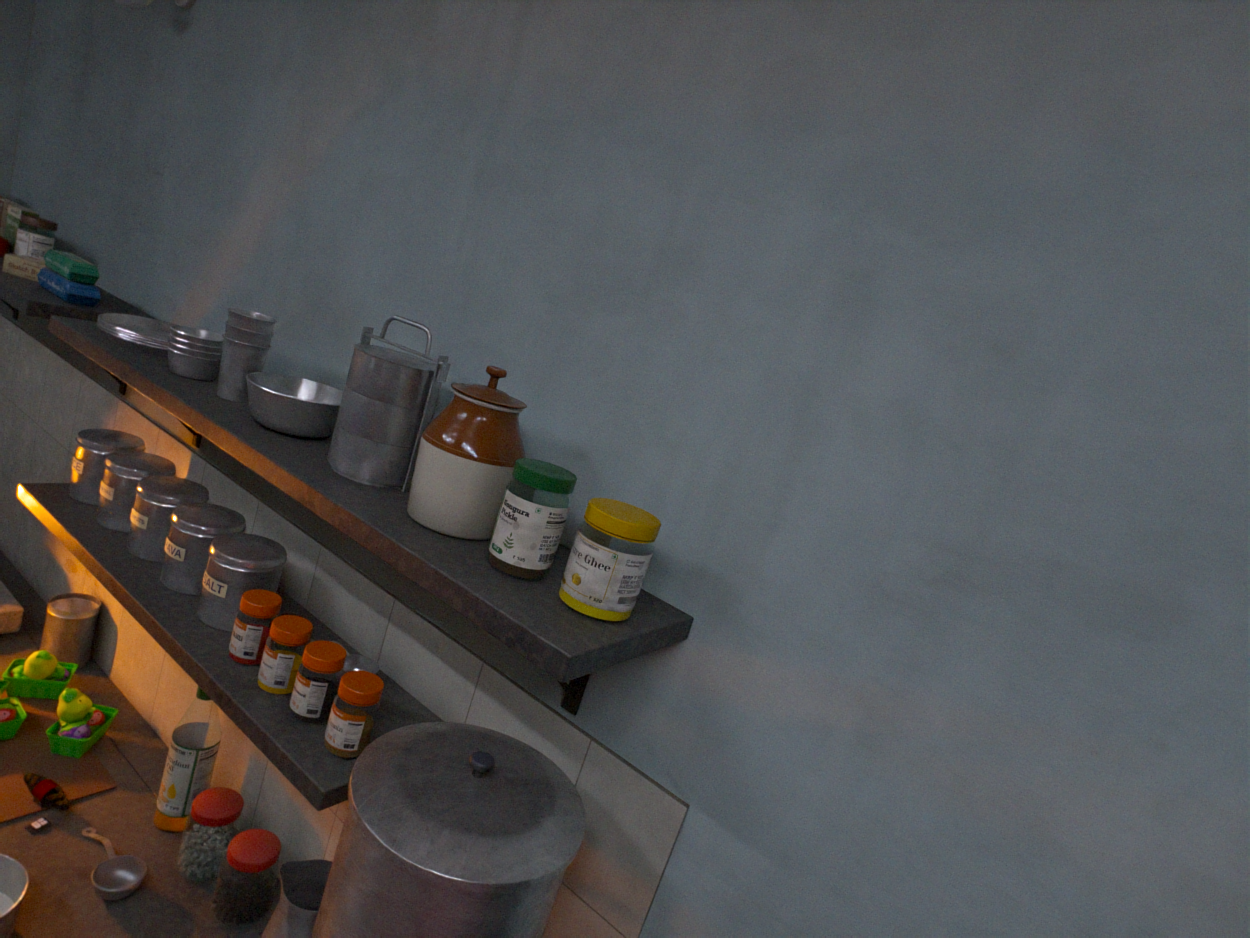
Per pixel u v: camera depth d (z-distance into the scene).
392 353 1.006
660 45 0.939
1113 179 0.673
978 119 0.735
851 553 0.798
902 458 0.771
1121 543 0.665
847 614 0.800
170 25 1.625
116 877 1.261
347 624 1.254
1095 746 0.674
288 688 1.064
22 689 1.580
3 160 2.084
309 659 1.003
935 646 0.750
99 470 1.434
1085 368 0.682
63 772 1.433
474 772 0.830
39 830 1.304
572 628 0.764
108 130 1.784
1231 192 0.628
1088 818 0.677
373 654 1.216
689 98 0.915
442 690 1.127
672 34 0.929
